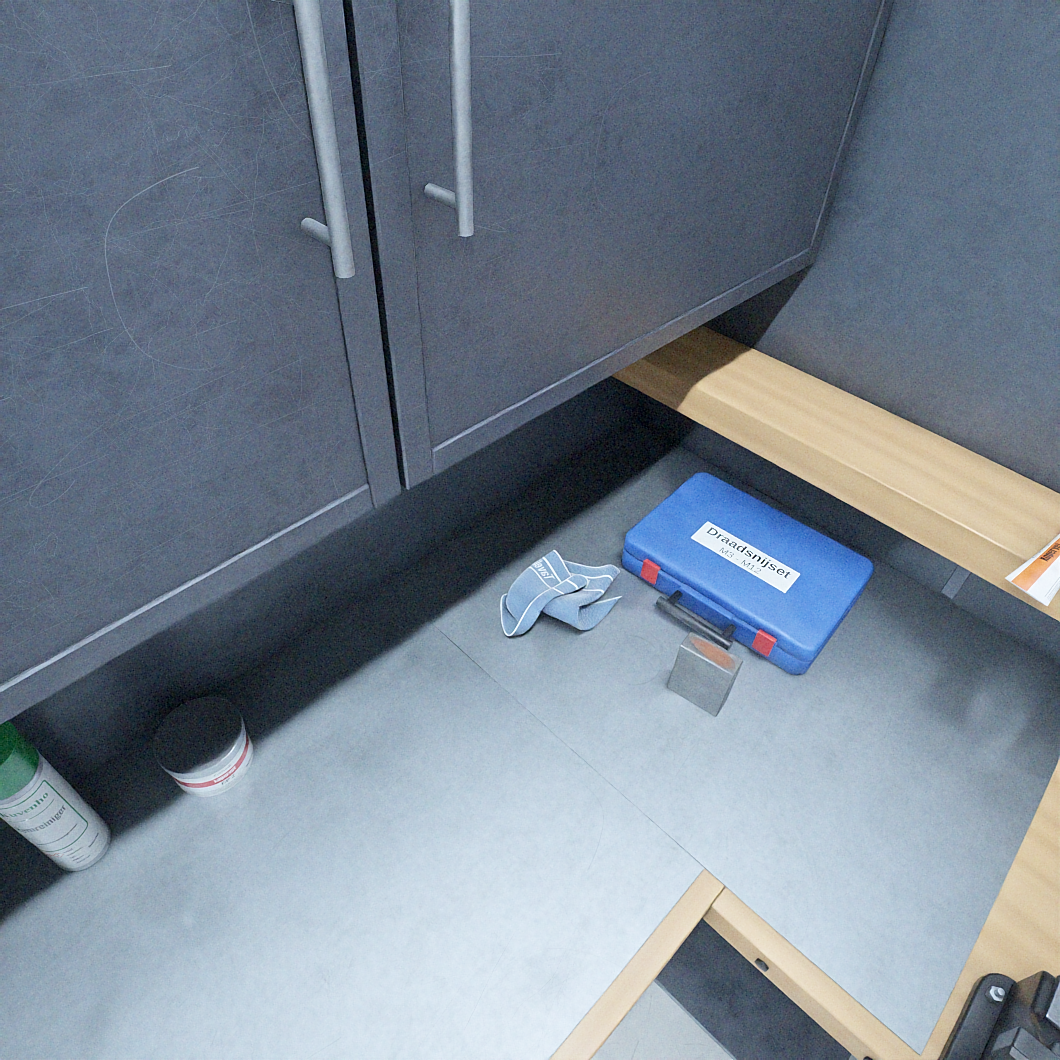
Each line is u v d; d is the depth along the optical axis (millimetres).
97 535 432
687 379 1098
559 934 767
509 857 826
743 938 778
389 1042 687
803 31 699
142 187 349
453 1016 706
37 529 401
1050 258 815
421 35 413
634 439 1423
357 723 944
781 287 1087
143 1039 675
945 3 764
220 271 402
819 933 775
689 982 1328
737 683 1014
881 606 1129
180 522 472
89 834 773
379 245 469
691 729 958
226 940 746
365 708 961
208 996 707
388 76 408
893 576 1178
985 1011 706
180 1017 691
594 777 903
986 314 897
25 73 290
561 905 789
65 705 794
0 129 294
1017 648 1077
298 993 714
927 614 1121
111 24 303
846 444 993
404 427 578
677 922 782
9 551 395
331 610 1062
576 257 630
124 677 838
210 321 414
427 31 415
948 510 900
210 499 480
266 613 962
